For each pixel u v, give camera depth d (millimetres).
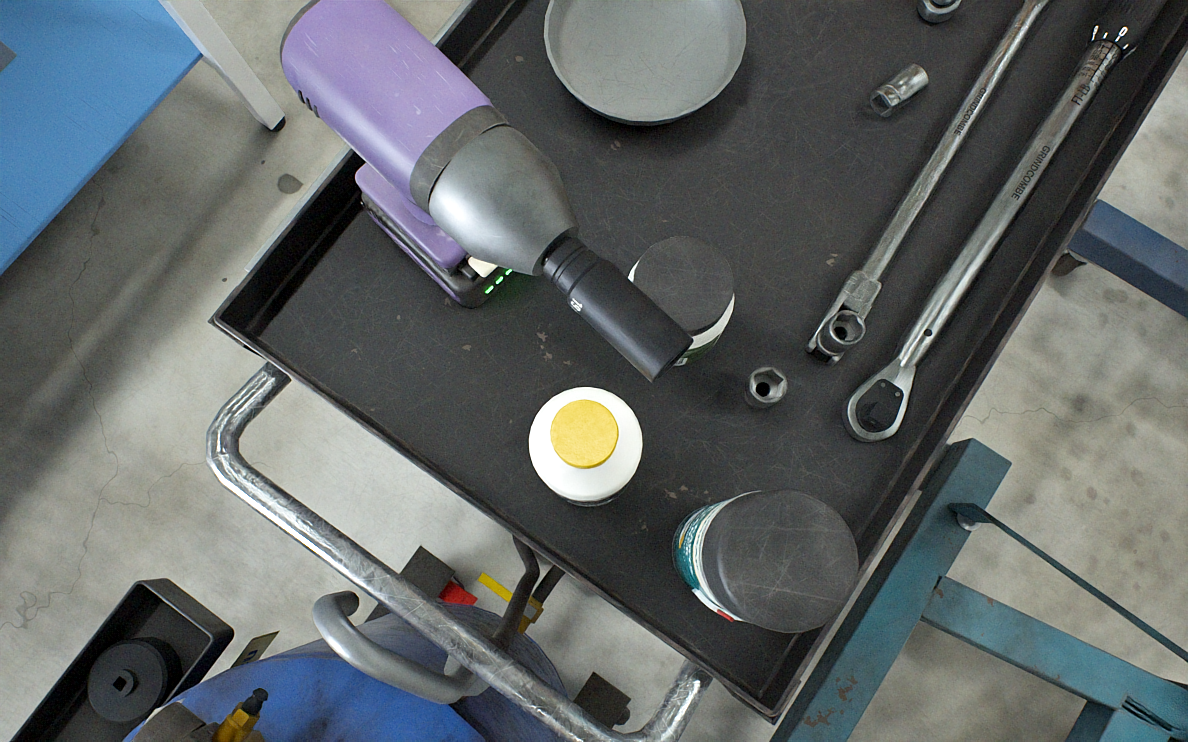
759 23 641
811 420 577
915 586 1154
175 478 1393
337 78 385
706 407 580
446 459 574
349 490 1386
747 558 348
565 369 586
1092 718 1151
